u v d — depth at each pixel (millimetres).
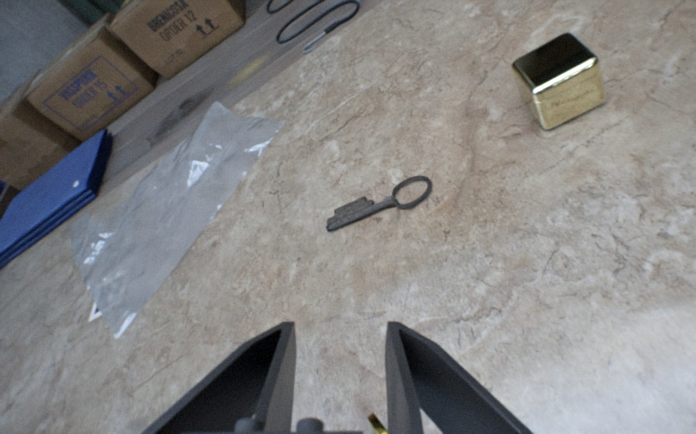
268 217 530
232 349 434
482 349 308
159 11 1287
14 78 1831
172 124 1188
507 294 322
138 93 1456
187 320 497
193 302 510
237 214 569
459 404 100
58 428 505
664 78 358
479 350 309
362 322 373
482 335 314
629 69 381
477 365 304
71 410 512
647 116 346
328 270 428
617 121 357
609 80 385
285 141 613
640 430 239
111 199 820
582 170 348
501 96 443
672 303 265
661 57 371
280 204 533
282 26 1190
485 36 514
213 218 594
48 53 1793
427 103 498
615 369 261
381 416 318
